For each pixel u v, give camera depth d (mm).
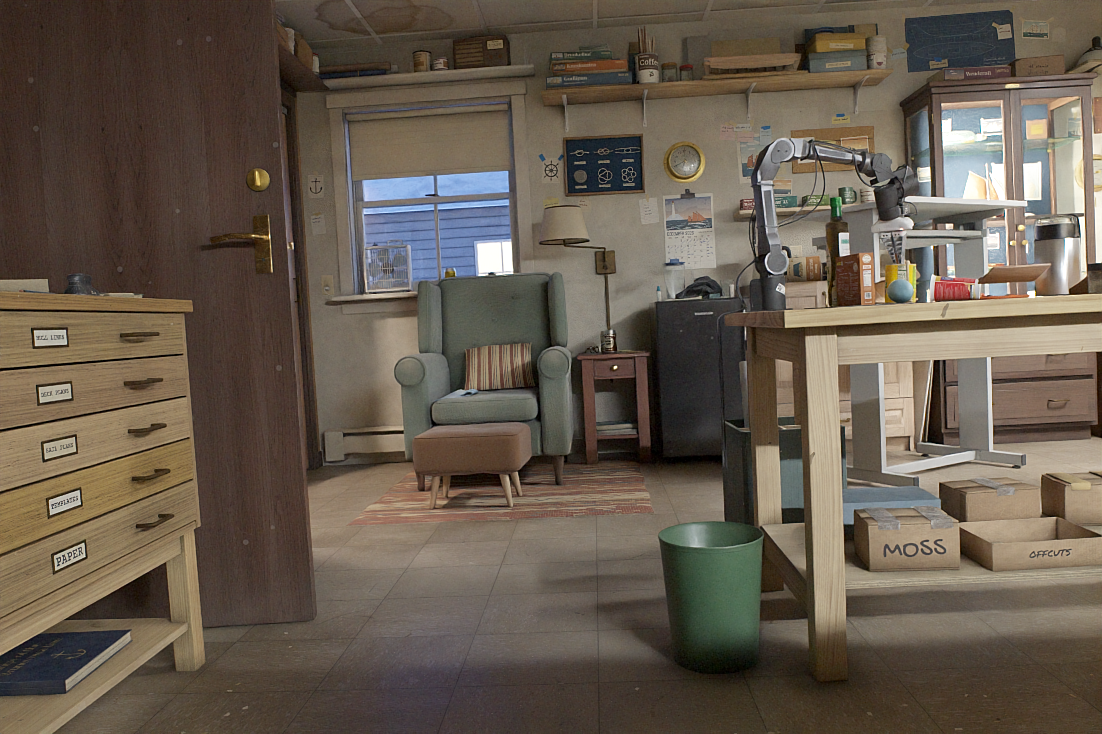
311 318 4939
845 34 4450
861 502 2080
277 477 2227
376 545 3045
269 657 2023
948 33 4669
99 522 1577
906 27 4679
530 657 1943
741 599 1781
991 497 2067
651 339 4735
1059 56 4338
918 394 4482
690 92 4662
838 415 1693
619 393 4873
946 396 4377
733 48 4696
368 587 2546
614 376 4479
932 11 4668
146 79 2158
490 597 2392
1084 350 1674
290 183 4755
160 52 2157
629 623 2126
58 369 1479
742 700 1664
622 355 4431
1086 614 1993
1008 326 1679
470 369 4335
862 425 3606
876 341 1693
